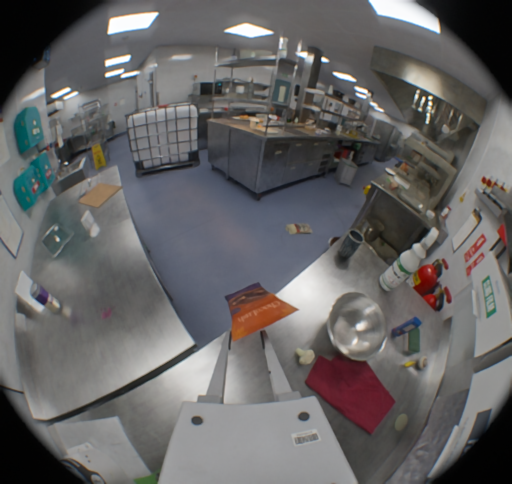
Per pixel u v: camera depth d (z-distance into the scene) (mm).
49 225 561
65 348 252
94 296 391
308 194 2692
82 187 819
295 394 91
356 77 2726
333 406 297
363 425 244
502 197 127
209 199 2286
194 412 63
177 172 2755
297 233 2043
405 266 459
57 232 542
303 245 1927
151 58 1796
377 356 394
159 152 2421
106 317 363
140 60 1995
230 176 2501
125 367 294
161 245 1687
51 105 1314
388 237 1901
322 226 2196
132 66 2260
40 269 392
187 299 1362
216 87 2677
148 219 1915
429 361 355
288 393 92
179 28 965
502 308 85
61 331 278
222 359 137
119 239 551
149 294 442
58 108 1656
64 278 391
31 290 212
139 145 2177
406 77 889
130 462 110
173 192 2331
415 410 242
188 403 69
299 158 2316
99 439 121
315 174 2933
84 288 396
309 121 2618
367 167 4622
